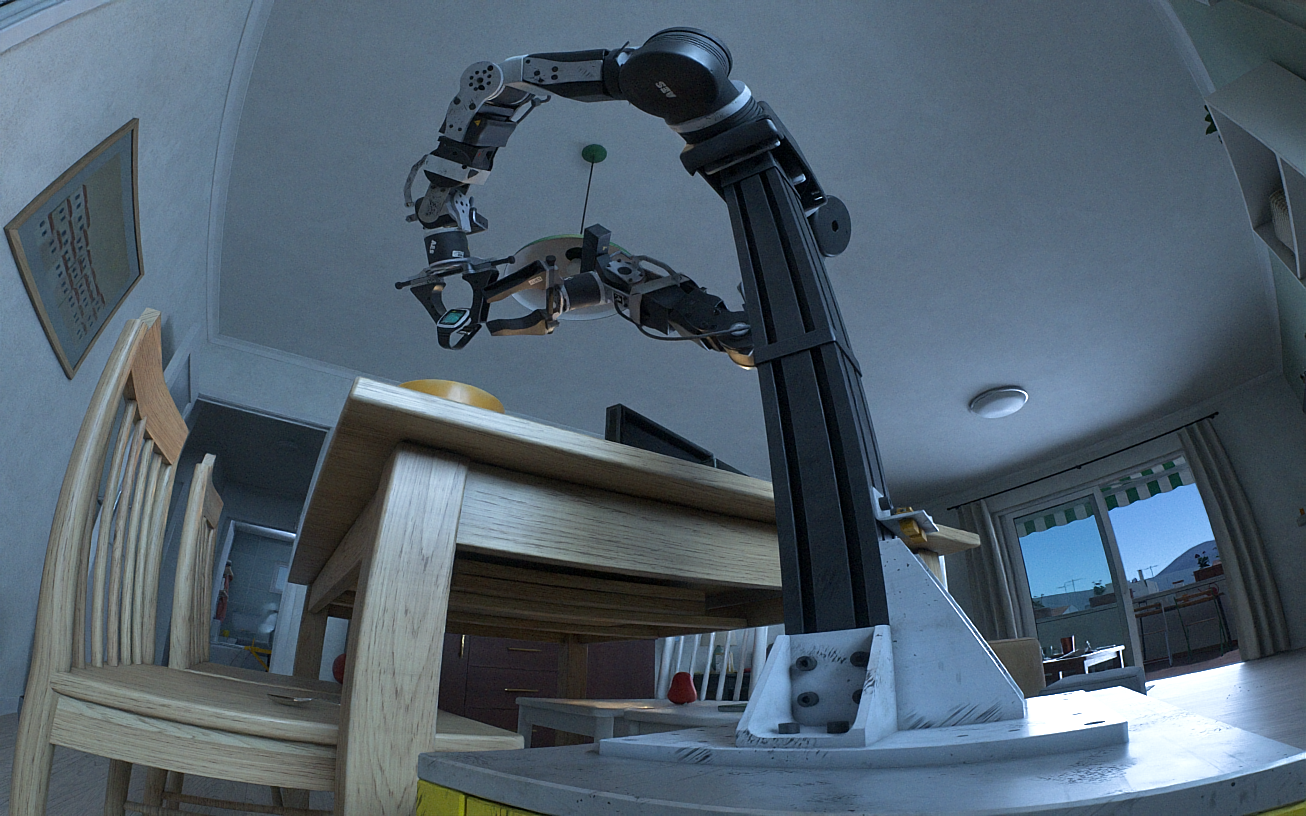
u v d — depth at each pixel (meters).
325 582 0.841
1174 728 0.130
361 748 0.300
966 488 5.143
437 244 0.682
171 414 0.653
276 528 5.429
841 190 1.982
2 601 1.020
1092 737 0.142
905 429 3.940
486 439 0.429
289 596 2.519
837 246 0.699
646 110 0.530
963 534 0.750
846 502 0.333
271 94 1.473
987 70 1.356
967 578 4.847
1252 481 2.835
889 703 0.239
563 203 2.106
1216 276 2.061
